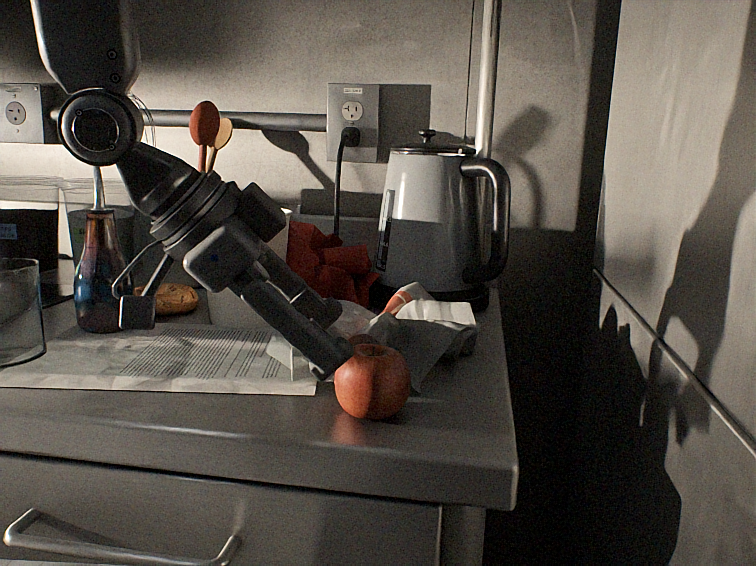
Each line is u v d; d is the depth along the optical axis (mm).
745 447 363
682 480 461
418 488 480
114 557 493
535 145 1033
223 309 760
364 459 482
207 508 519
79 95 407
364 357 517
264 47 1071
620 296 704
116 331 730
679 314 492
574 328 1084
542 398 1119
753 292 366
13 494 548
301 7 1048
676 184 521
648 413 556
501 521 1180
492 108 946
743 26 406
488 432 514
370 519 497
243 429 505
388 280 868
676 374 490
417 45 1031
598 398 767
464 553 513
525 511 1168
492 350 718
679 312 492
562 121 1019
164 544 533
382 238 878
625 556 599
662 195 559
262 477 500
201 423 513
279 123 1062
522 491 1161
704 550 412
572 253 1059
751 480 352
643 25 669
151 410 534
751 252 372
